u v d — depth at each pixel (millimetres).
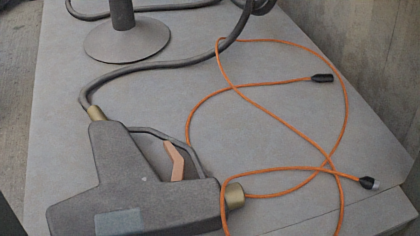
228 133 470
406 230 339
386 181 361
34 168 463
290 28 645
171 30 693
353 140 420
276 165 415
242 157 434
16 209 572
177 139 475
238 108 504
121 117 523
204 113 507
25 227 390
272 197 380
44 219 397
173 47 647
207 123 491
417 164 322
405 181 343
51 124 529
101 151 431
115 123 466
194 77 573
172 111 519
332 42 679
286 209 364
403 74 482
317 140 433
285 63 568
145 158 415
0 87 856
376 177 369
